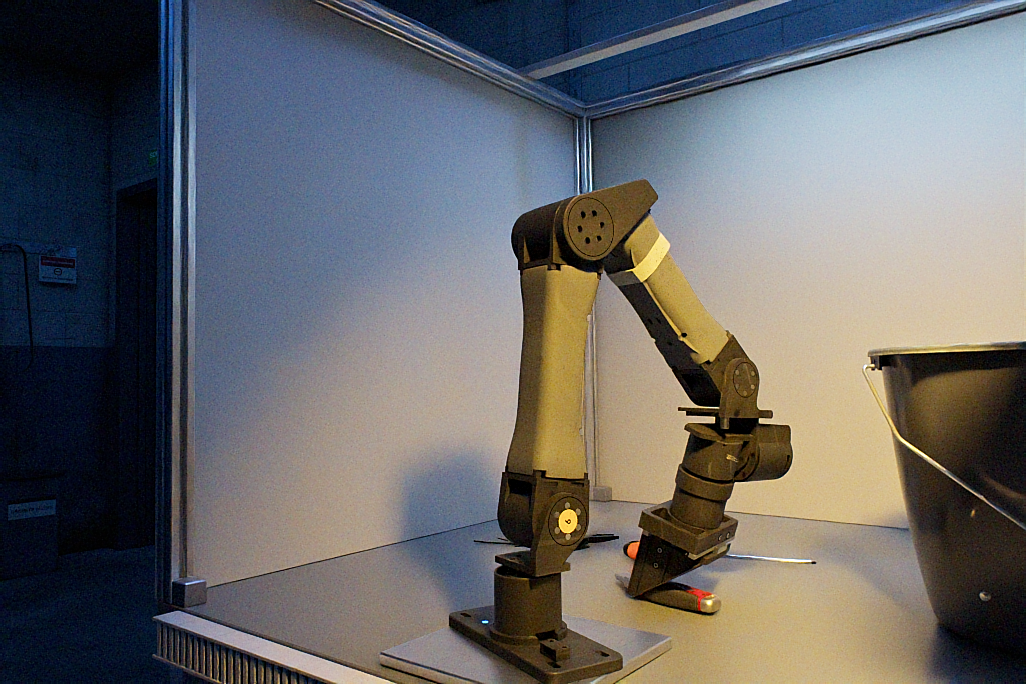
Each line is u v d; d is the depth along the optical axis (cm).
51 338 449.2
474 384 136.0
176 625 81.9
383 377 119.5
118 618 325.7
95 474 465.2
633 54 254.2
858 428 130.0
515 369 145.2
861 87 131.2
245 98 102.6
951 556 71.2
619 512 144.4
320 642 75.0
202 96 97.8
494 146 143.1
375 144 120.2
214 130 98.9
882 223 128.6
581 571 100.9
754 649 71.3
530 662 63.0
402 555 111.7
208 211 97.7
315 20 112.1
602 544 117.0
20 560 397.5
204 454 96.0
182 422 91.5
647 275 77.1
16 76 440.4
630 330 157.5
